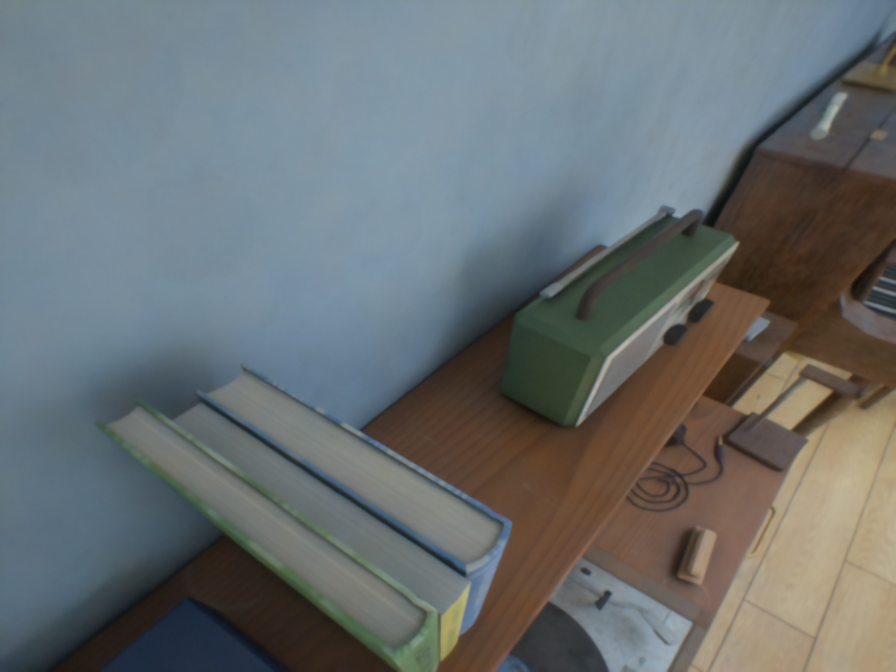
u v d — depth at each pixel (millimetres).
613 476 489
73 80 185
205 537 427
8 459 252
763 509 1012
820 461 1886
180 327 283
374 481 239
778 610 1517
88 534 323
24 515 278
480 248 496
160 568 404
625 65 502
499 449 509
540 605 406
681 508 1012
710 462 1088
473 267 508
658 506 1014
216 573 420
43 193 198
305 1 231
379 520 227
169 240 249
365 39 265
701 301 578
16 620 319
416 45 293
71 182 203
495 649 383
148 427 248
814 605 1528
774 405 1037
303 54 245
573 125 493
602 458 503
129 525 347
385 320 441
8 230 196
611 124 557
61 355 241
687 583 909
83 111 192
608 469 494
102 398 272
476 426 529
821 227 1186
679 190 961
